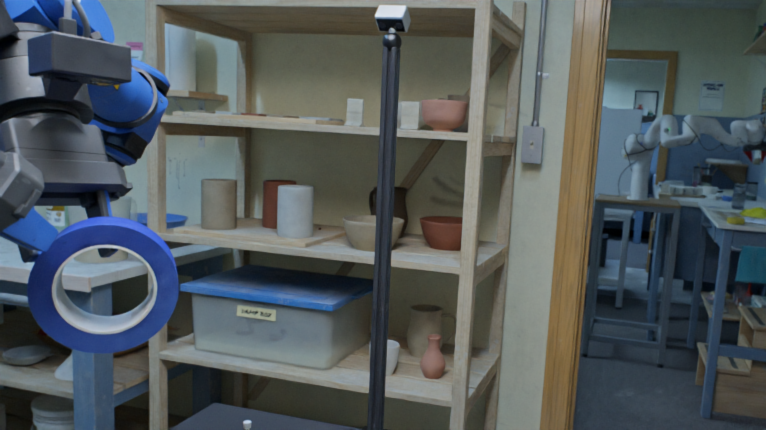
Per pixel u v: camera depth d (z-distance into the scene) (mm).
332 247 1760
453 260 1679
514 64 1902
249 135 2183
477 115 1538
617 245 8129
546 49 1919
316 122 1686
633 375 3547
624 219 4849
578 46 1874
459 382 1636
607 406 3105
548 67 1924
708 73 6116
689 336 4075
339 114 2114
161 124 1786
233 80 2198
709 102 6143
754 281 2819
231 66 2193
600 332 4322
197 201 2295
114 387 1860
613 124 4767
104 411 1817
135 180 2351
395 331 2161
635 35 6240
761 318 3149
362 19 1756
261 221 2069
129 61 592
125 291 2424
